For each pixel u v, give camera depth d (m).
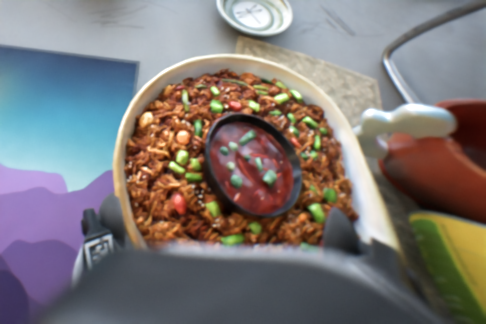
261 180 0.203
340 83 0.334
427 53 0.369
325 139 0.228
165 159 0.226
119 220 0.194
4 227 0.245
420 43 0.379
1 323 0.203
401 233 0.244
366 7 0.422
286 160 0.218
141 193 0.215
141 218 0.207
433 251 0.214
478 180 0.209
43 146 0.289
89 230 0.185
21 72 0.338
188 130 0.233
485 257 0.203
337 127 0.248
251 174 0.204
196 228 0.196
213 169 0.199
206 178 0.209
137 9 0.405
